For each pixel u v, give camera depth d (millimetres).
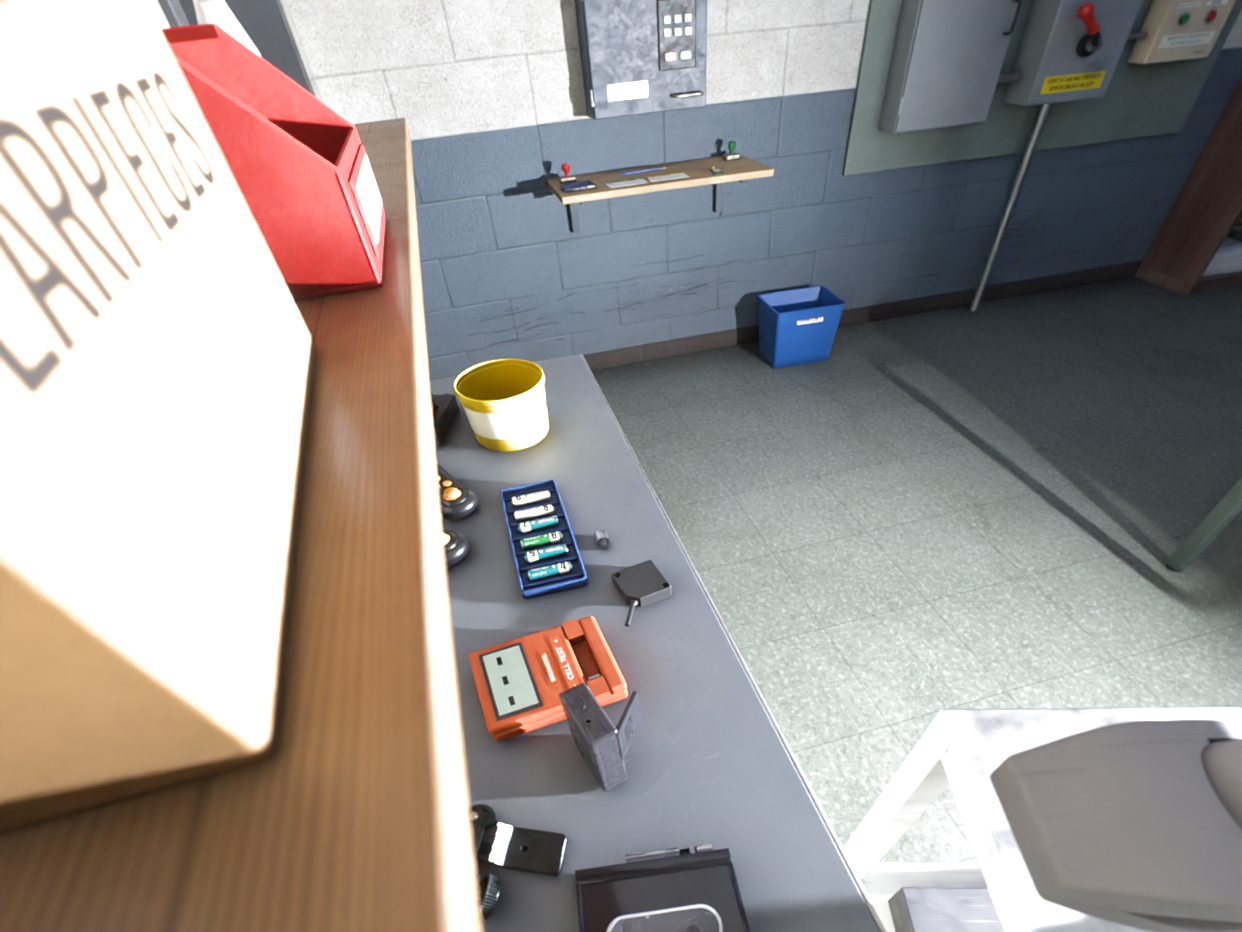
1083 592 1663
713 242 2526
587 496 837
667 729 569
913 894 902
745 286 2706
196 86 241
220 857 105
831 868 469
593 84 1932
